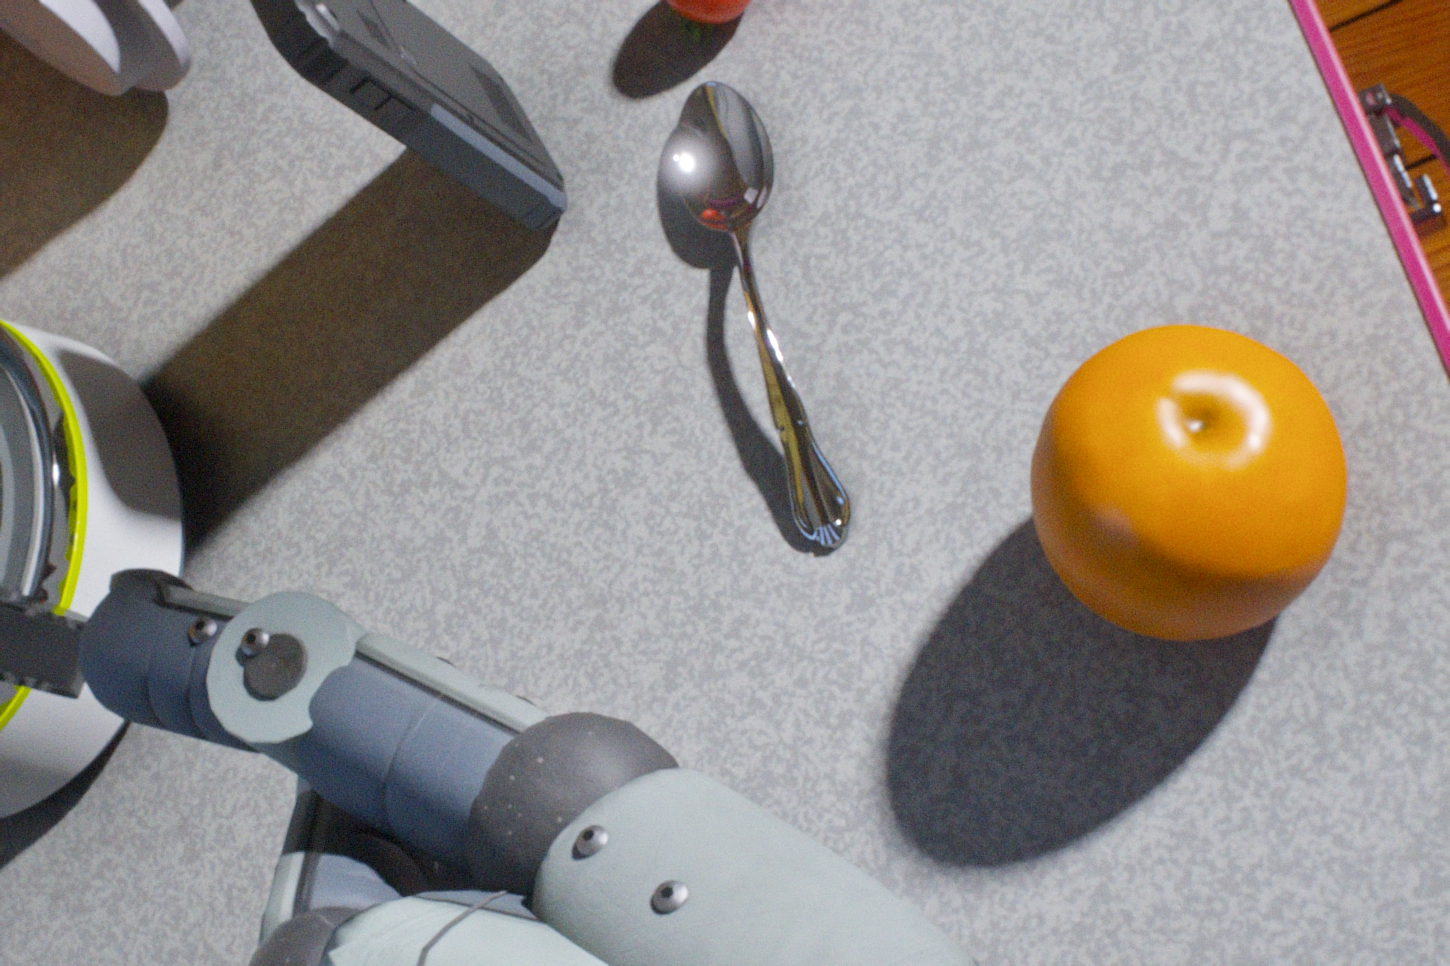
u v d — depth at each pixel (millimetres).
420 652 178
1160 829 484
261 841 613
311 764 177
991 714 511
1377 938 454
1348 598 474
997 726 510
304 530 630
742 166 579
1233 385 439
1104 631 502
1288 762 473
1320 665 474
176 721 187
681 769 165
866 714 528
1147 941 480
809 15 581
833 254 561
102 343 690
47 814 657
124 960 629
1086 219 527
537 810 163
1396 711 463
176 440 664
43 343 638
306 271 652
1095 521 445
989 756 509
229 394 657
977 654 517
